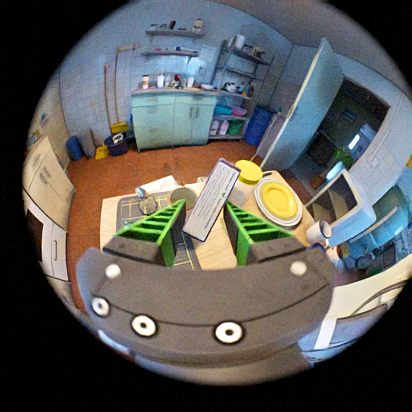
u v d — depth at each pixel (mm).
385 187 634
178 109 1248
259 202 423
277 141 1314
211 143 2025
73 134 747
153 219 79
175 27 561
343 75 730
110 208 257
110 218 239
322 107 1150
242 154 2047
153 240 59
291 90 1646
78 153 879
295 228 405
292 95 1670
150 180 1199
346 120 2121
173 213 92
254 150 2276
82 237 488
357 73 514
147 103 999
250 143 2373
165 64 983
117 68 641
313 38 597
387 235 476
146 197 252
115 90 834
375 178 779
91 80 478
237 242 80
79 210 608
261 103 2142
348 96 1756
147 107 1034
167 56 898
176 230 83
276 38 995
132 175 1157
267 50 1209
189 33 669
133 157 1335
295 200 479
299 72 1351
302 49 1031
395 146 411
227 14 546
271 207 419
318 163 2988
